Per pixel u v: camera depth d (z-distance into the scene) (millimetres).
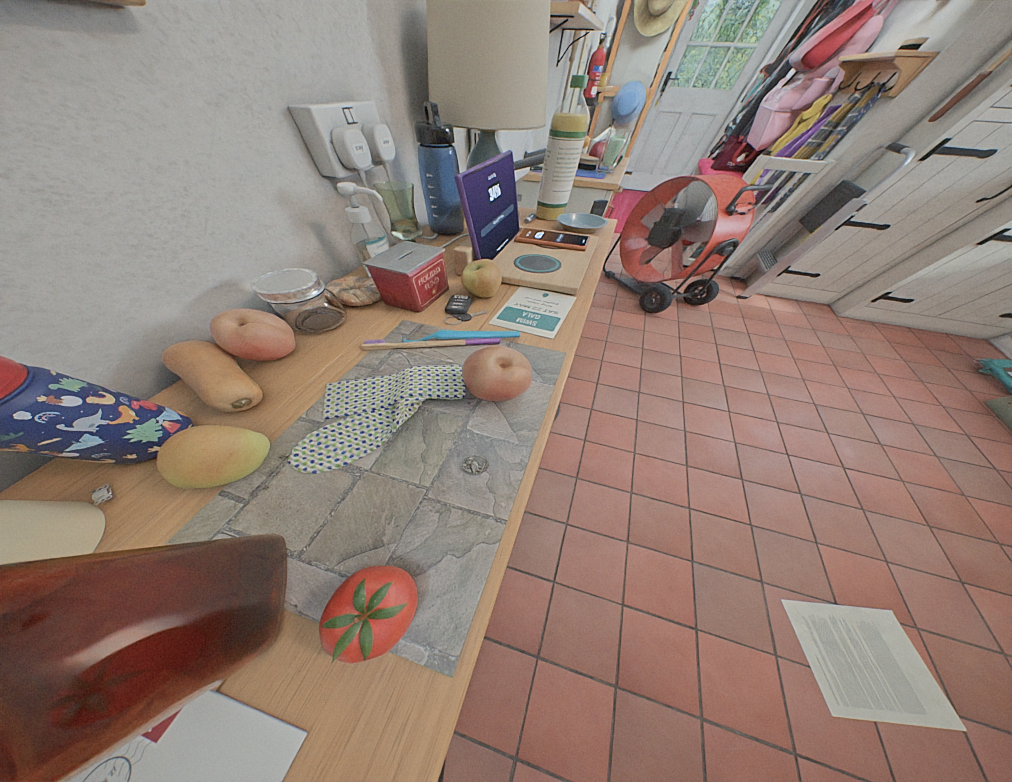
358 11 371
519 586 785
